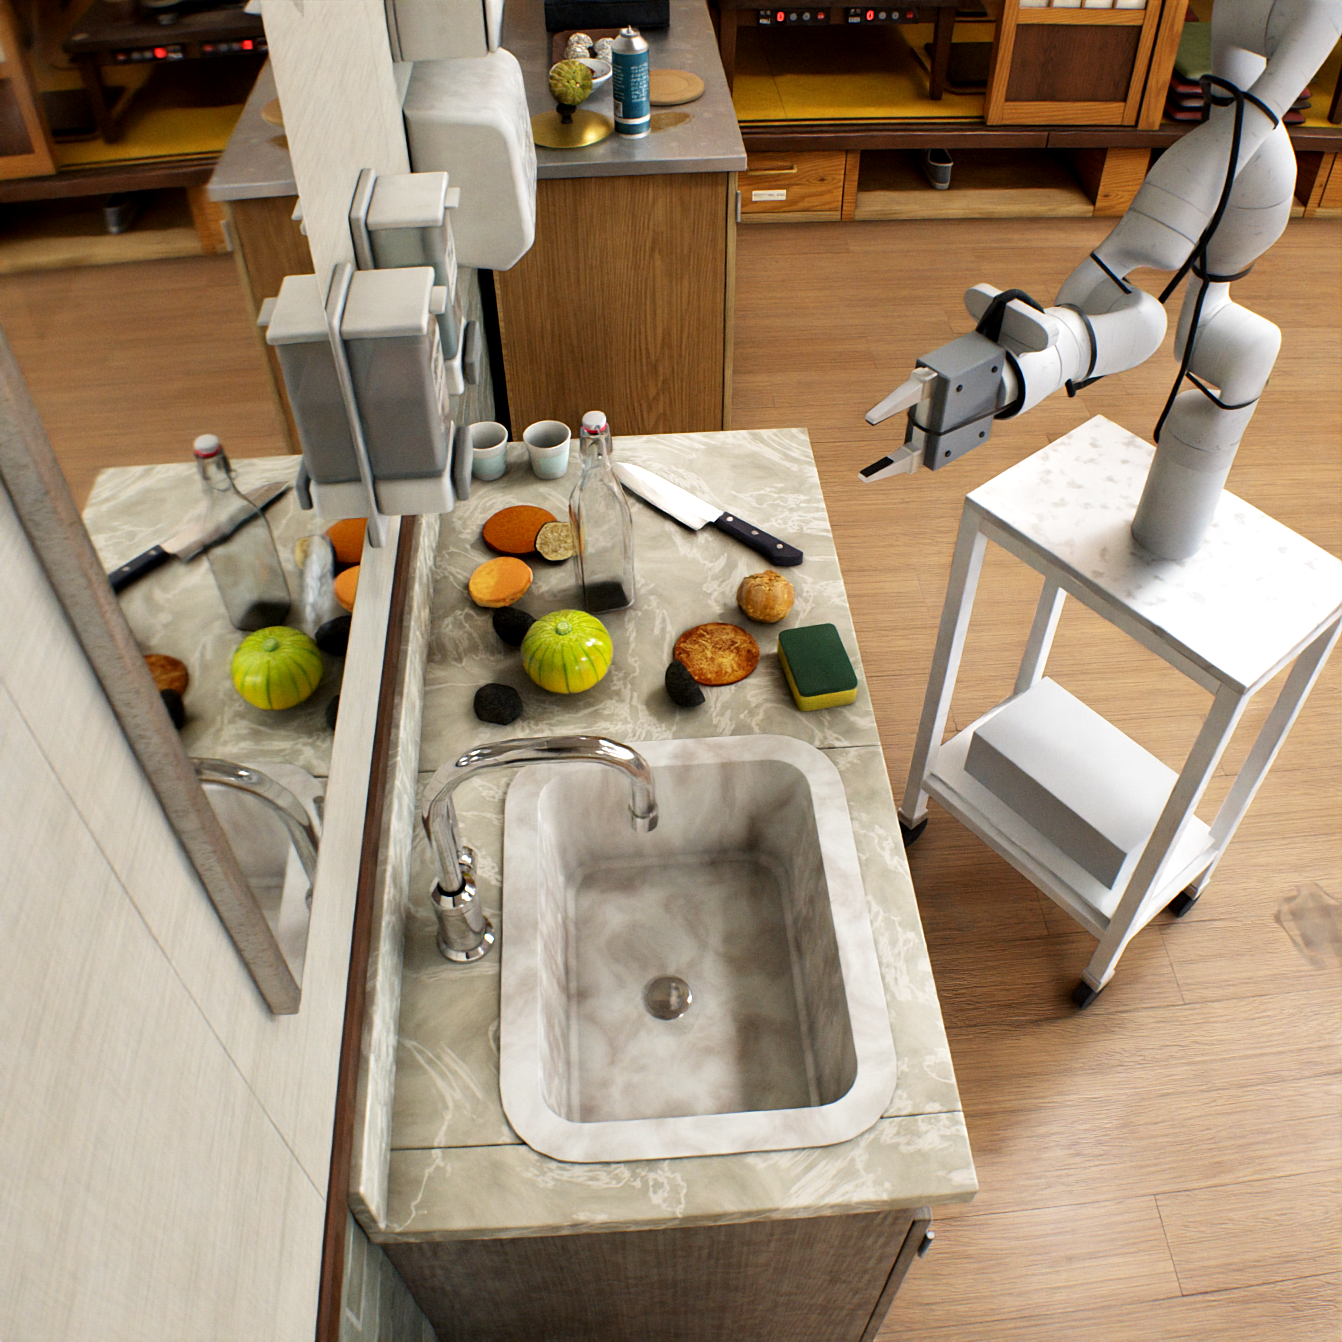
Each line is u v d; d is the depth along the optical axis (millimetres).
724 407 2601
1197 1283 1670
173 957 611
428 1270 1073
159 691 566
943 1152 1007
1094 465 1681
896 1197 983
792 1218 997
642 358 2498
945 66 3593
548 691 1360
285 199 836
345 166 1138
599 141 2236
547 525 1481
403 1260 1049
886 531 2771
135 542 546
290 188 850
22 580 473
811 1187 989
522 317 2409
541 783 1270
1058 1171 1792
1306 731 2365
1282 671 2475
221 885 662
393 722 1214
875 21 3477
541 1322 1220
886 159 3973
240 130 729
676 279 2373
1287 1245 1700
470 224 1597
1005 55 3376
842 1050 1109
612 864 1369
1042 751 1933
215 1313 617
